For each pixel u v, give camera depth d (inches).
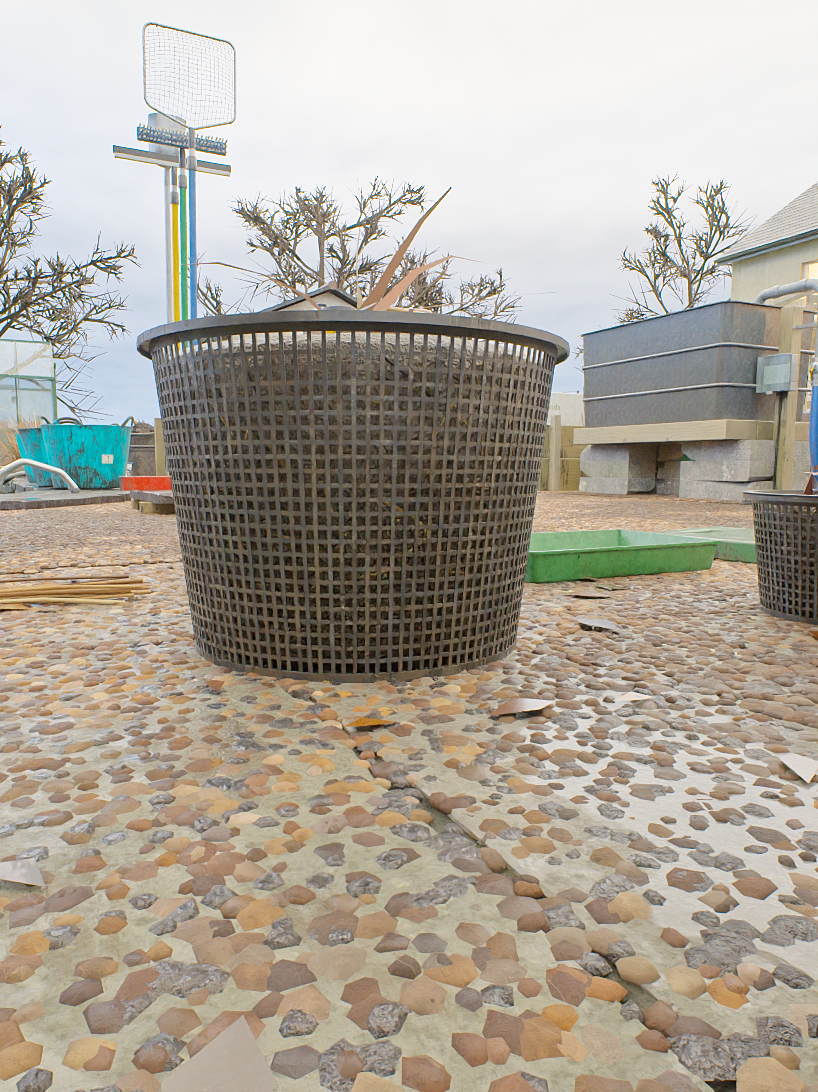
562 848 13.39
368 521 22.33
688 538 51.25
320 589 23.30
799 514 31.84
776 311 146.40
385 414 21.68
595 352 174.68
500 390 23.17
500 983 9.91
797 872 12.66
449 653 24.27
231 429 22.52
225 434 23.29
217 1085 7.99
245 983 9.87
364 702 21.56
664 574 46.88
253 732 19.09
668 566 47.37
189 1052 8.75
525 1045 8.81
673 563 47.51
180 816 14.42
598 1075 8.45
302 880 12.37
